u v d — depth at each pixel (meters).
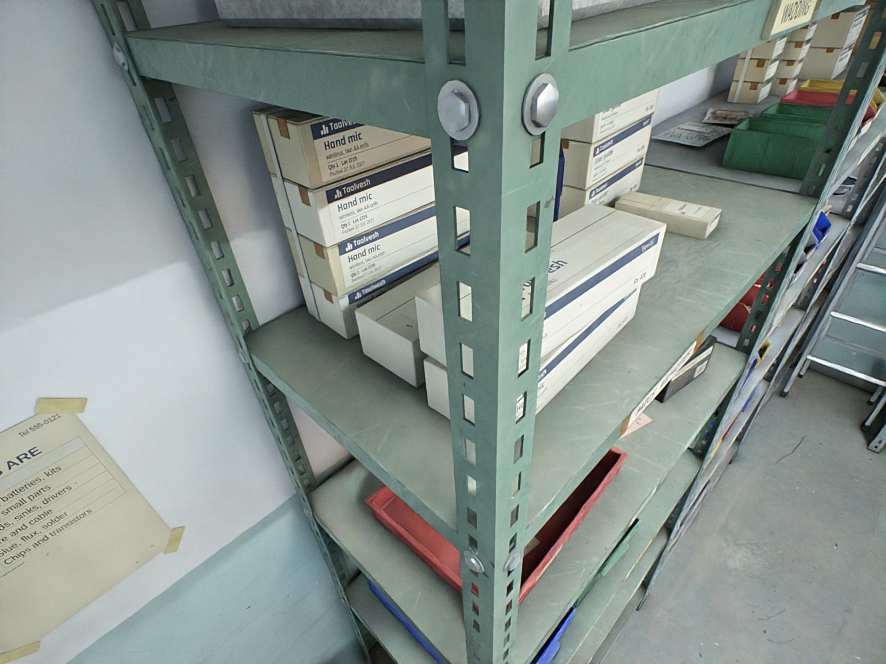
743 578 1.853
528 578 0.669
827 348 2.603
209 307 0.598
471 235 0.209
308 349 0.600
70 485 0.564
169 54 0.350
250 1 0.346
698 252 0.722
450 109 0.177
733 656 1.653
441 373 0.457
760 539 1.968
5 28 0.383
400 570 0.736
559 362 0.478
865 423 2.339
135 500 0.632
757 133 0.917
